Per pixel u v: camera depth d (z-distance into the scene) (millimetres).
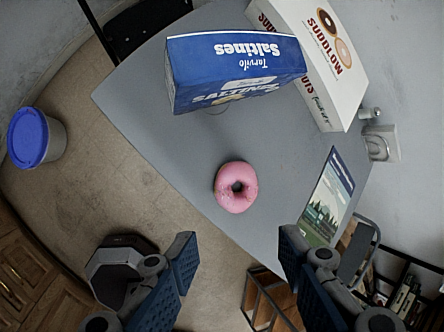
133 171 900
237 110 293
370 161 488
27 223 642
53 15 371
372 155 470
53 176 719
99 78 771
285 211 351
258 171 318
